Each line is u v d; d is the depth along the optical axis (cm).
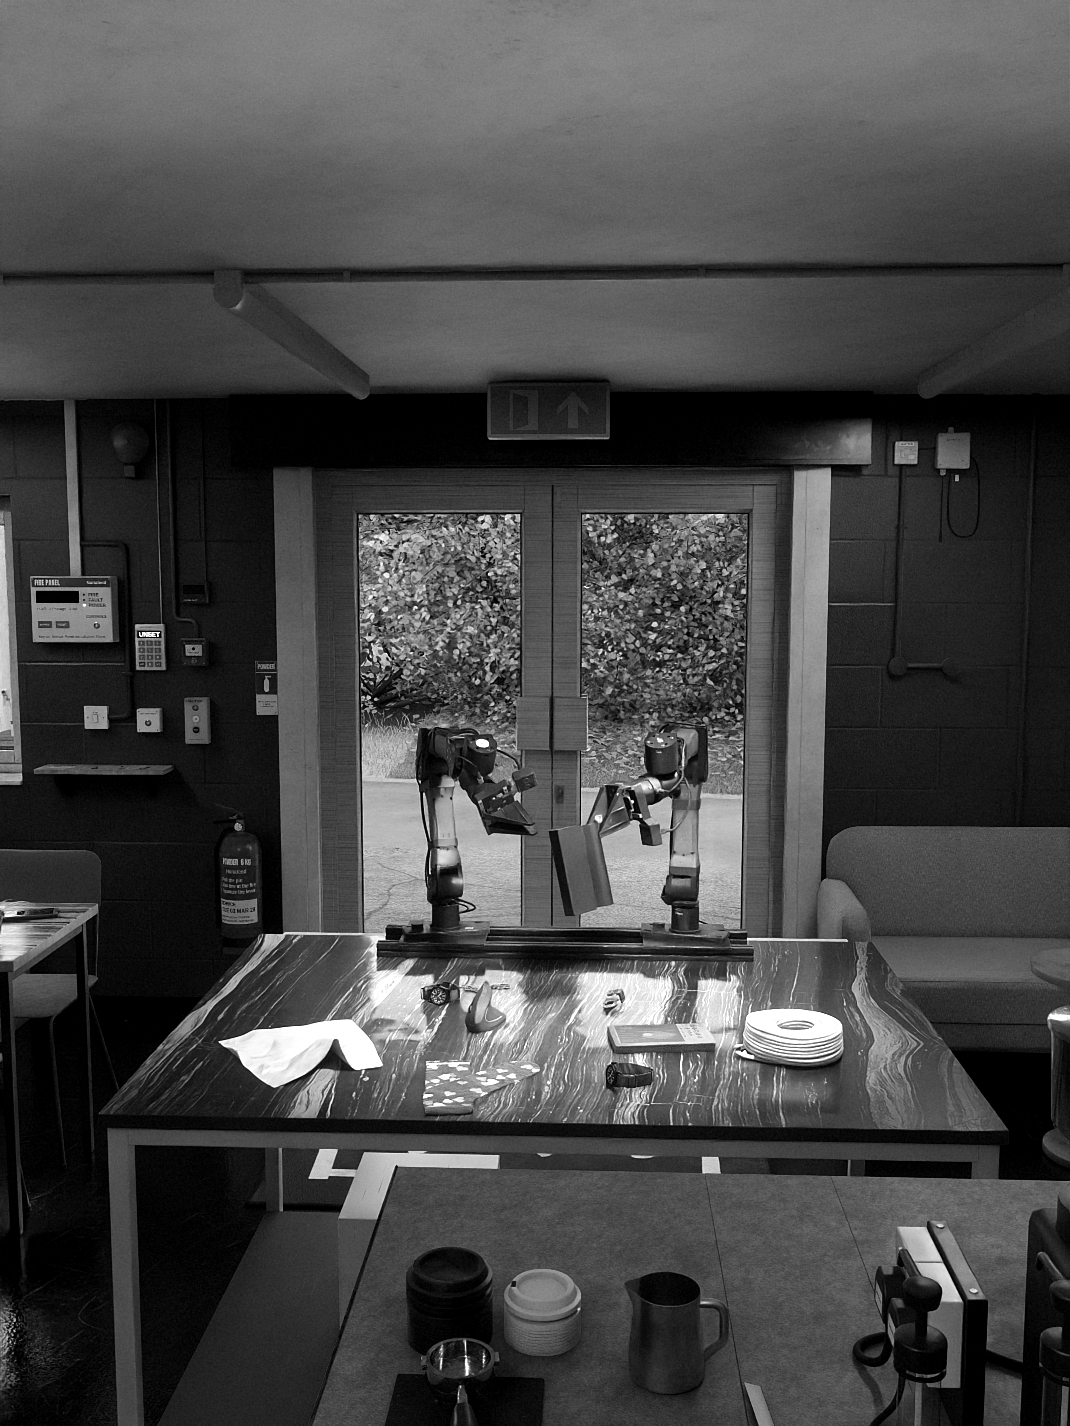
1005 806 492.5
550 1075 226.8
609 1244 165.7
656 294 300.3
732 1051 238.0
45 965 516.8
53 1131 414.9
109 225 238.9
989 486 480.2
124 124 183.9
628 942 305.1
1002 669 487.1
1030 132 187.2
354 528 500.7
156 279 278.2
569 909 251.8
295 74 165.0
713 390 467.5
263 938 309.5
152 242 251.6
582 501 495.2
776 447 471.5
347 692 507.2
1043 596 483.5
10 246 254.8
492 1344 144.5
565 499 495.3
